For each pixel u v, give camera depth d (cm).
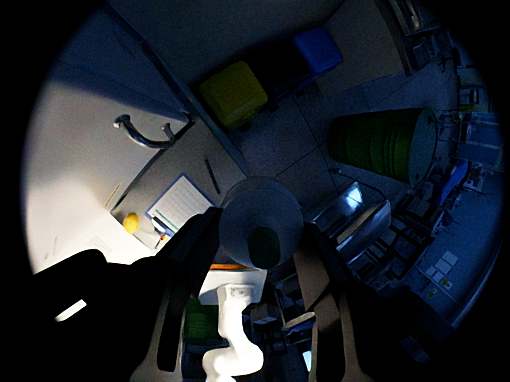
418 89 131.8
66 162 5.8
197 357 141.3
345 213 128.1
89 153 8.2
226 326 38.8
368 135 82.1
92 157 8.9
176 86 26.8
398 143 59.8
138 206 35.3
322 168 145.9
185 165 34.7
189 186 36.7
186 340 97.0
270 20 39.9
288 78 59.5
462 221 178.1
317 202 161.5
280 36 57.6
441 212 134.0
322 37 51.9
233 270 54.7
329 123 128.5
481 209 138.5
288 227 5.8
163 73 24.5
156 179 34.1
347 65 69.2
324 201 163.5
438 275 161.7
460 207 200.8
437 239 216.5
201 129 32.4
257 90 59.6
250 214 5.7
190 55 38.2
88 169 9.4
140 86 10.8
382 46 40.4
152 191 34.9
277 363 218.0
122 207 34.0
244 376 157.2
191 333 95.5
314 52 55.3
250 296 54.5
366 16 33.4
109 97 6.2
